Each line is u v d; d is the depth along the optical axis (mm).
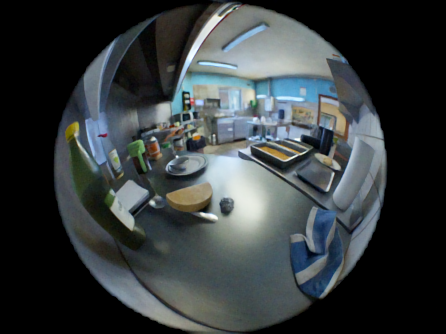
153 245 157
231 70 2439
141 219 214
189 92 2531
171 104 2251
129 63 393
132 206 219
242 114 3974
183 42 307
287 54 859
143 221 209
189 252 157
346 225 99
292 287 56
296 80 1868
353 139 386
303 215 199
